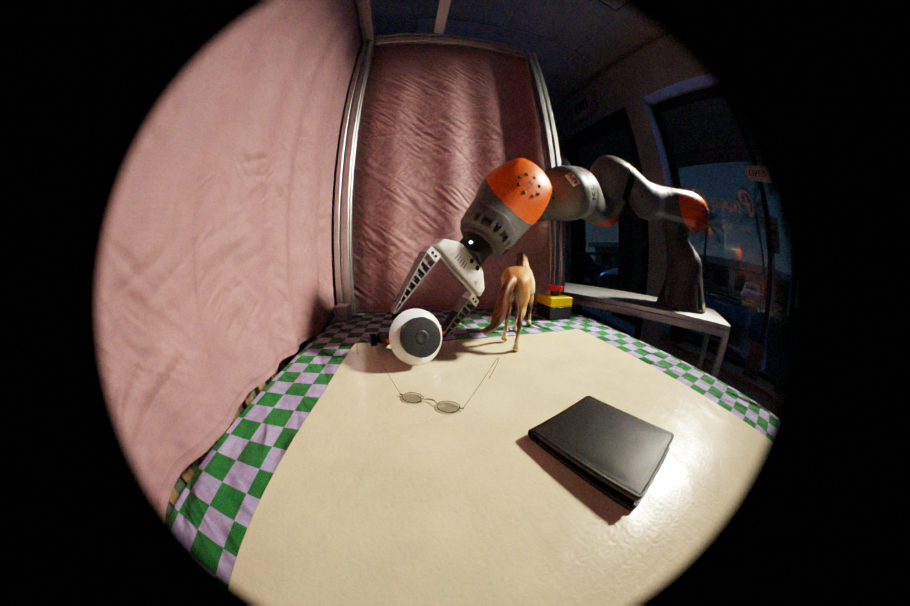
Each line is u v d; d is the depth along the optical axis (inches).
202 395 4.30
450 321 15.00
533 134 22.68
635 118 31.99
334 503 3.91
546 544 2.75
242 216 7.31
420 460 5.91
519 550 2.76
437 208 23.33
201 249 4.89
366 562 2.41
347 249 21.07
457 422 7.75
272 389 8.68
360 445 6.32
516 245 25.31
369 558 2.54
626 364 10.62
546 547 2.66
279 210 10.79
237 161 5.95
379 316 22.72
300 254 14.48
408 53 17.51
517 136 22.63
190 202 3.58
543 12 16.34
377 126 20.12
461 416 8.09
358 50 14.87
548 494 4.25
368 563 2.39
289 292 12.78
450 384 10.43
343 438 6.52
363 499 4.26
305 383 9.74
